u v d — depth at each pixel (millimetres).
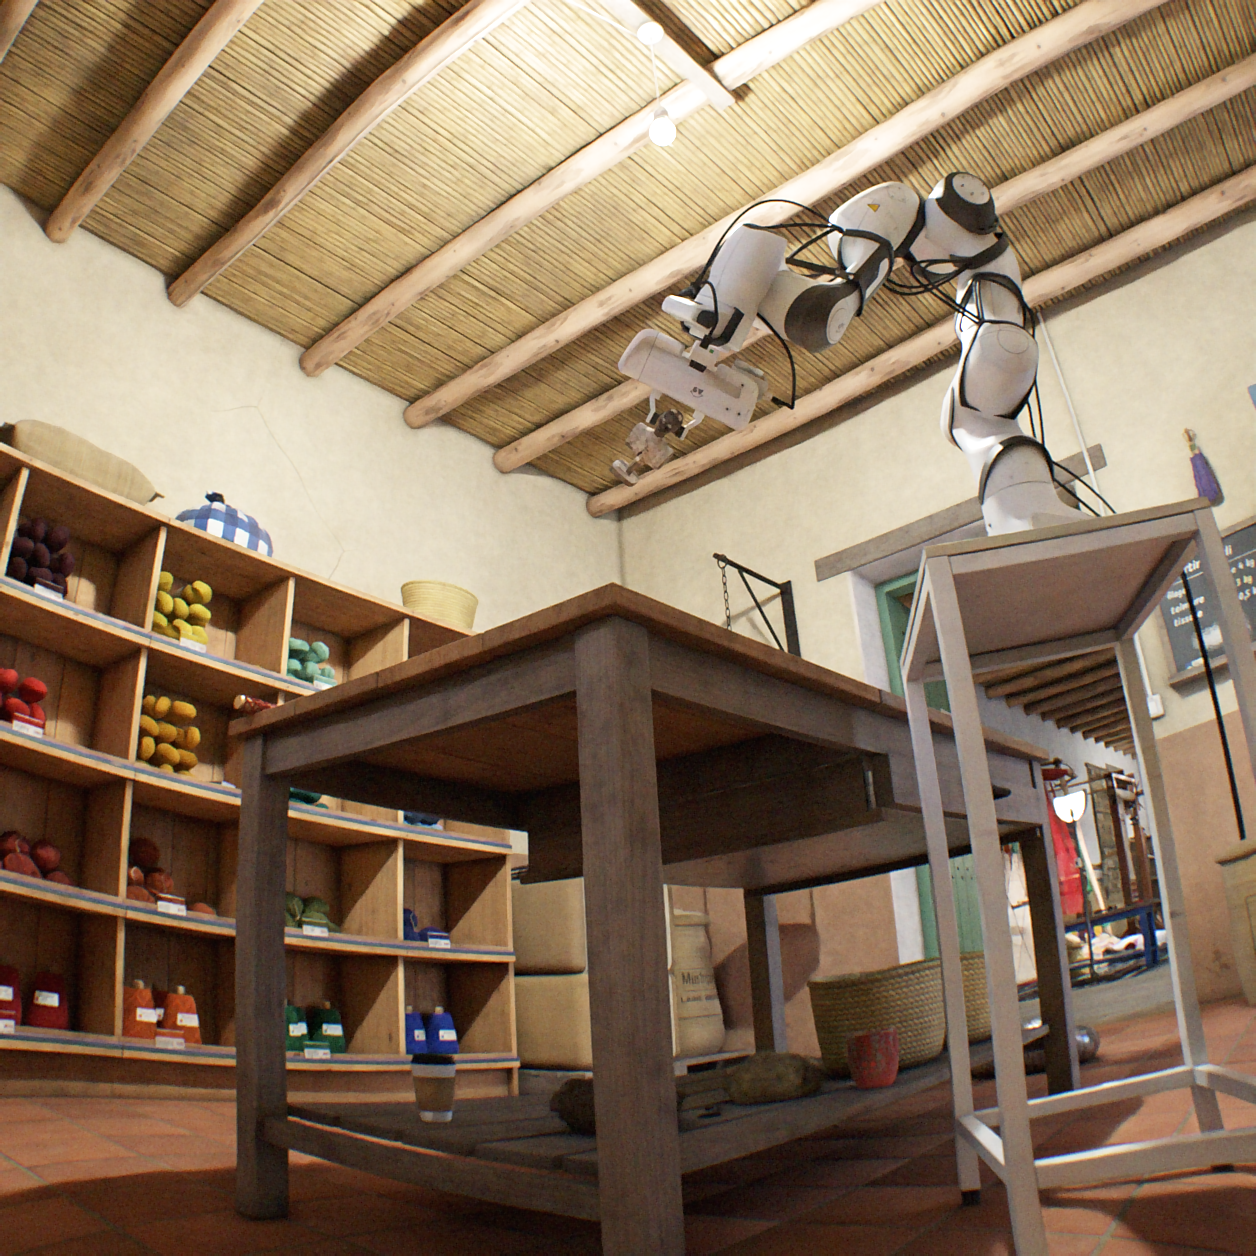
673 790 1625
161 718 2684
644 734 1032
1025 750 1905
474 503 4515
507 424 4628
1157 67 2950
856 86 3066
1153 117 3027
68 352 3146
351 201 3406
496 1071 2854
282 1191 1076
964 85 2955
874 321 4105
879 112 3160
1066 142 3274
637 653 1081
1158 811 1229
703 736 1542
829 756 1461
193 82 2792
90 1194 1082
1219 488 3246
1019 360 1344
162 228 3418
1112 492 3558
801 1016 3452
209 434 3520
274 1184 1074
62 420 3033
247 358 3808
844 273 1435
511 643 1146
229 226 3446
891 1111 1851
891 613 4319
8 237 3083
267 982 1255
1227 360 3398
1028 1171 718
